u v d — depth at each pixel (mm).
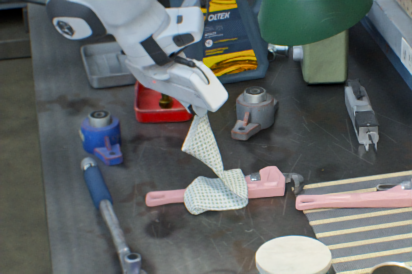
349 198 2011
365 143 2221
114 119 2202
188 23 1819
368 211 2009
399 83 2466
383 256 1888
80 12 1779
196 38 1816
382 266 1717
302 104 2376
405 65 2365
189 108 1944
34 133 4238
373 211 2009
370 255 1890
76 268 1857
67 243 1920
